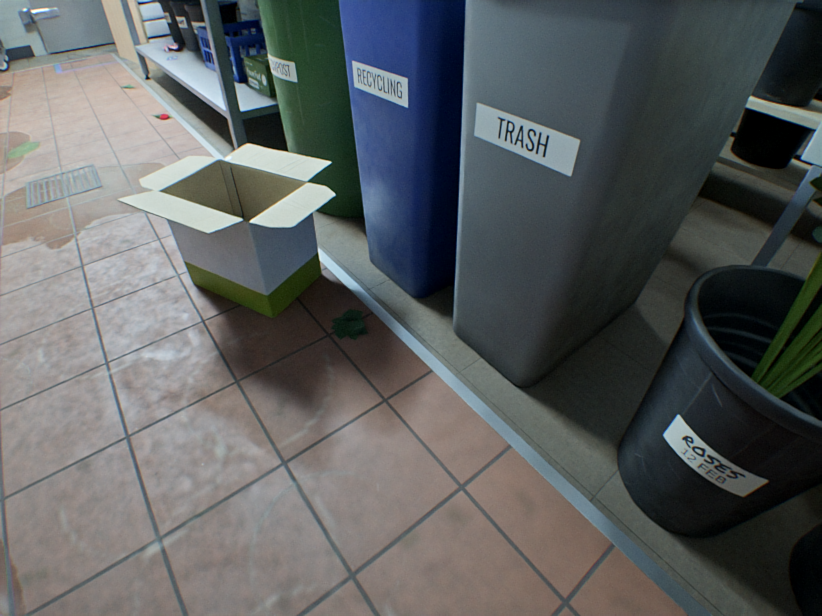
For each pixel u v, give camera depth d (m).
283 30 0.903
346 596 0.510
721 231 1.184
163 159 1.530
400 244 0.878
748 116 1.202
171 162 1.508
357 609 0.499
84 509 0.580
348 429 0.695
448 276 0.950
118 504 0.589
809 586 0.463
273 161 0.914
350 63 0.732
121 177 1.417
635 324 0.886
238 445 0.669
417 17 0.555
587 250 0.528
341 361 0.806
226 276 0.881
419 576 0.529
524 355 0.699
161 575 0.520
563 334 0.684
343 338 0.851
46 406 0.712
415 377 0.778
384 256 0.964
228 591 0.510
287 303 0.918
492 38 0.476
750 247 1.123
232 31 1.905
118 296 0.942
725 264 1.058
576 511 0.591
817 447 0.349
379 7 0.605
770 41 0.540
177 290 0.959
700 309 0.531
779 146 1.162
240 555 0.544
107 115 1.952
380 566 0.538
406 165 0.734
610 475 0.632
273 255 0.824
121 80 2.480
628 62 0.370
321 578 0.526
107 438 0.670
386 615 0.495
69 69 2.802
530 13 0.423
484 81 0.514
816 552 0.468
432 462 0.651
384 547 0.556
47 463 0.631
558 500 0.604
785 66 0.886
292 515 0.587
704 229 1.190
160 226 1.171
